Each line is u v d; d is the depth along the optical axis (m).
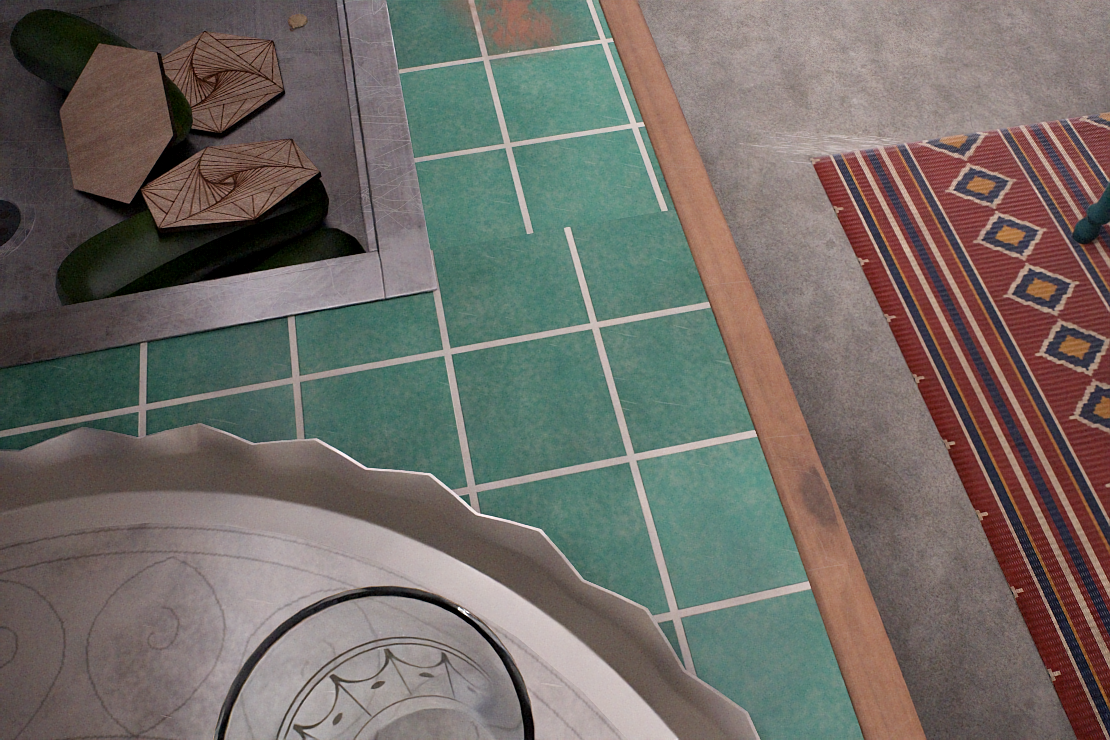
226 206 0.455
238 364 0.296
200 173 0.486
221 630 0.249
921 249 1.443
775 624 0.254
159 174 0.537
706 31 1.708
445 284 0.312
